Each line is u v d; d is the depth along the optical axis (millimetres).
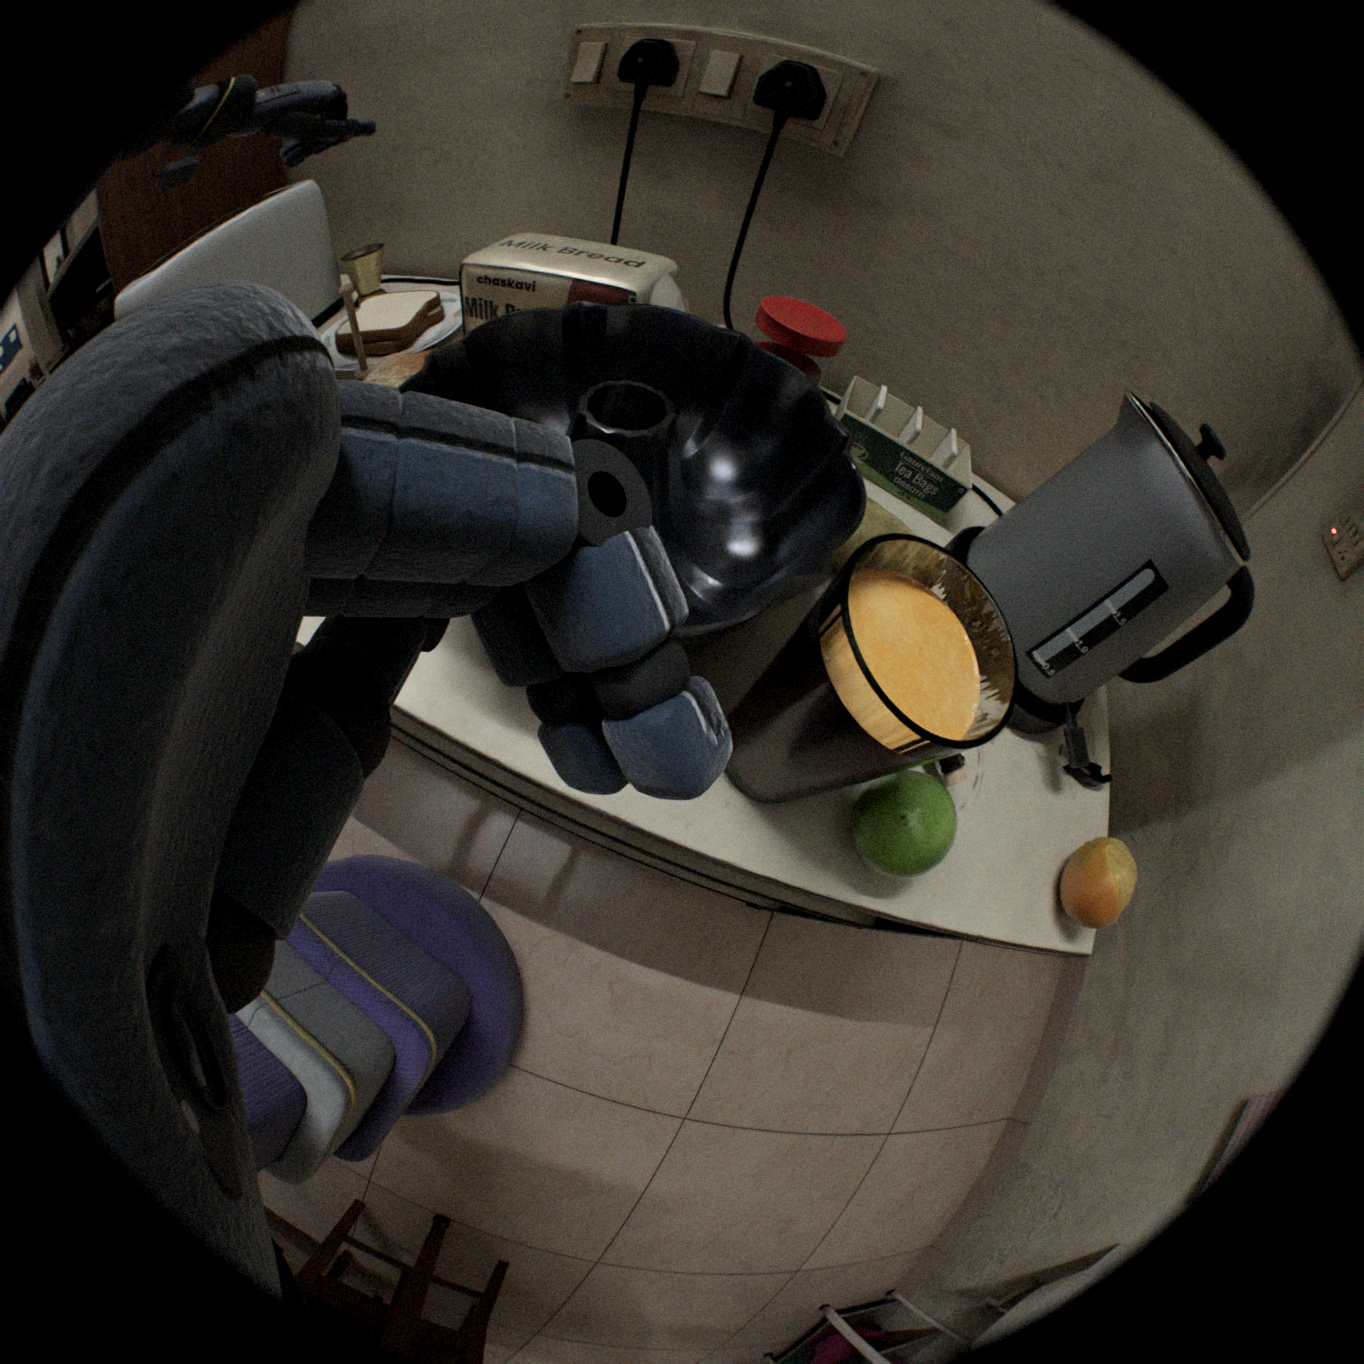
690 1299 375
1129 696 1202
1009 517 267
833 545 201
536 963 832
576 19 117
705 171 266
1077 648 224
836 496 241
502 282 276
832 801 246
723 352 282
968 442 404
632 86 181
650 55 141
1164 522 147
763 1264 473
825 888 225
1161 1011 497
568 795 224
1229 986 308
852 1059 824
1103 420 293
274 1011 262
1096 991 781
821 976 913
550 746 81
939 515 356
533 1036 758
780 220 291
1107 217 133
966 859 244
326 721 52
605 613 58
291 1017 275
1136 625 187
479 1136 610
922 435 369
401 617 72
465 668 239
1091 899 200
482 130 241
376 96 169
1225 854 553
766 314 278
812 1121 737
